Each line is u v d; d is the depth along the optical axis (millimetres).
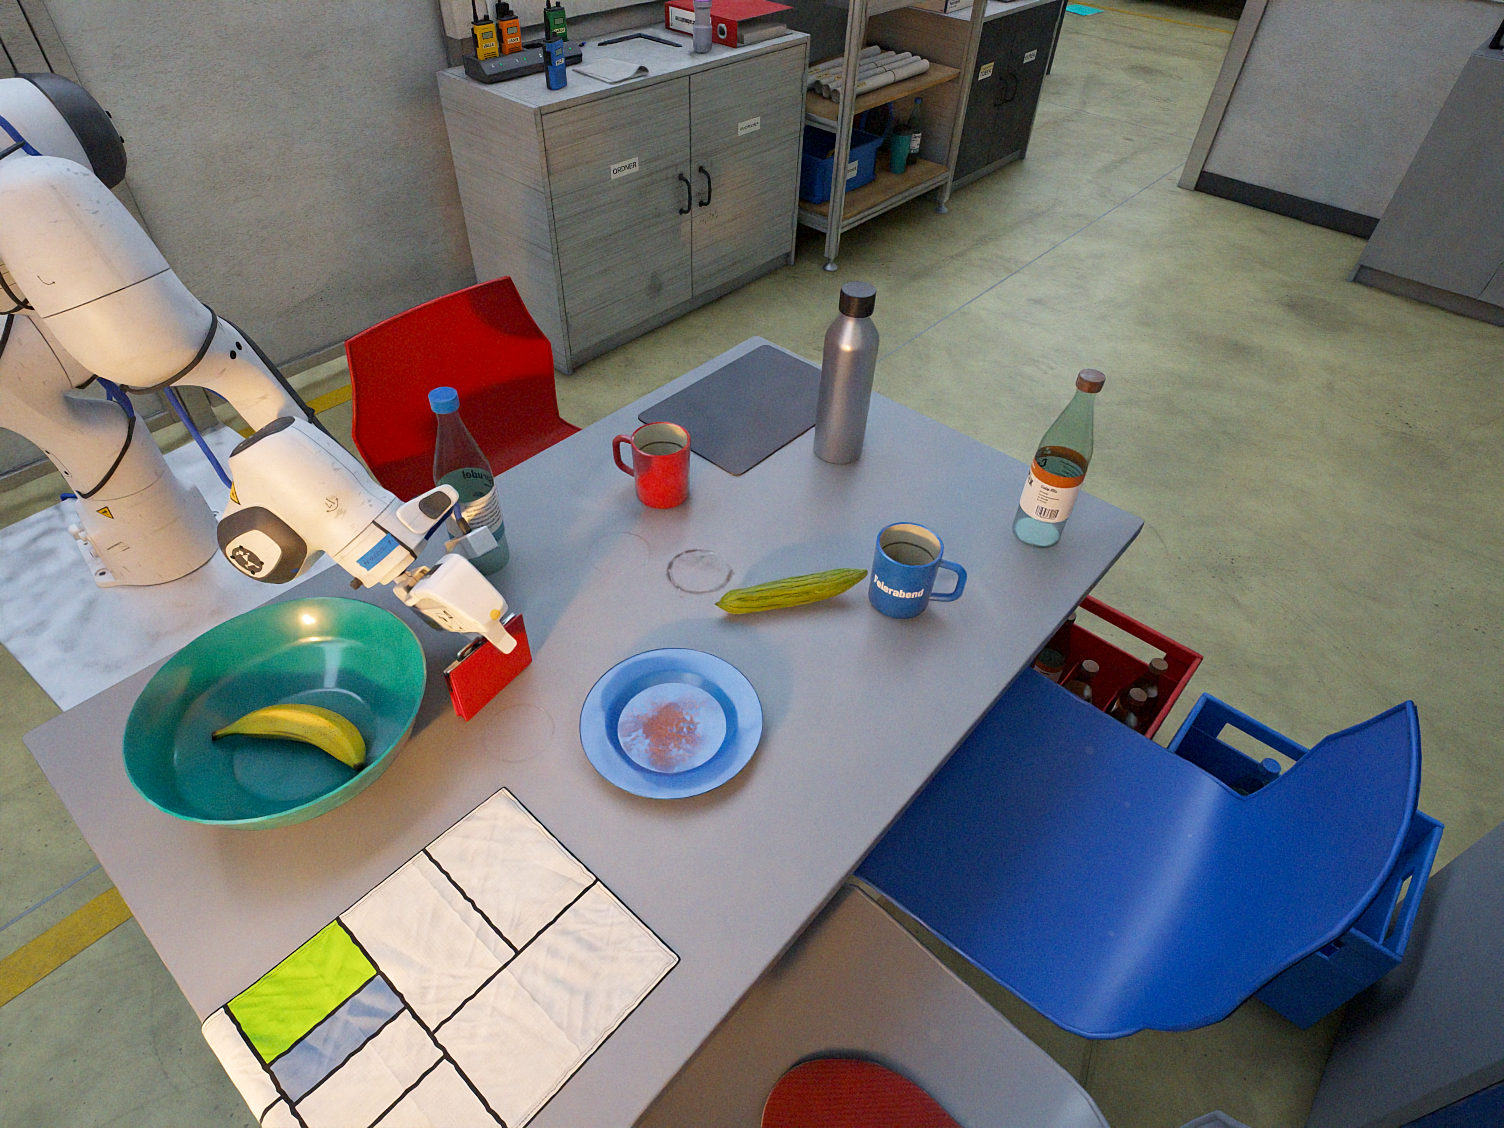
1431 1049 1116
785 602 1069
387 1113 681
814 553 1164
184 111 2106
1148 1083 1374
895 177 3607
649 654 1002
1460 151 3061
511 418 1687
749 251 3180
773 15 3410
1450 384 2951
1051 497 1121
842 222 3300
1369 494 2494
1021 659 1042
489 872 826
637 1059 716
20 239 690
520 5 2535
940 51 3567
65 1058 1344
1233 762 1613
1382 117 3570
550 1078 703
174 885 807
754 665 1021
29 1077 1324
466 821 863
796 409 1402
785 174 3121
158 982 1429
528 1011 738
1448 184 3128
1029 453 2578
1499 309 3248
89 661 1100
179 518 1189
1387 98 3530
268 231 2385
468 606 835
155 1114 1295
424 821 862
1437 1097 1052
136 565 1180
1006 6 3640
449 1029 726
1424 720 1913
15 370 962
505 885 817
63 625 1141
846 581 1076
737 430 1354
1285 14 3608
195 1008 732
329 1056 708
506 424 1684
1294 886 945
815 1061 958
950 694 1000
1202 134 4012
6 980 1421
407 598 901
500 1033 725
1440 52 3357
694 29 2615
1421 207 3212
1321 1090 1360
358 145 2455
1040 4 3771
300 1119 673
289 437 810
